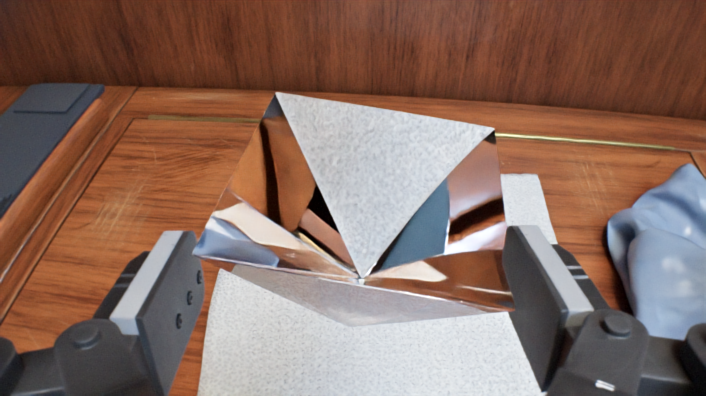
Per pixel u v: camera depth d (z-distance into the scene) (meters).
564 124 0.576
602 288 0.404
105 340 0.083
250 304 0.389
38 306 0.387
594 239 0.444
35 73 0.639
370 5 0.544
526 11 0.530
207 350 0.357
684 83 0.565
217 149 0.538
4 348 0.080
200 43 0.593
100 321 0.088
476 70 0.587
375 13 0.550
